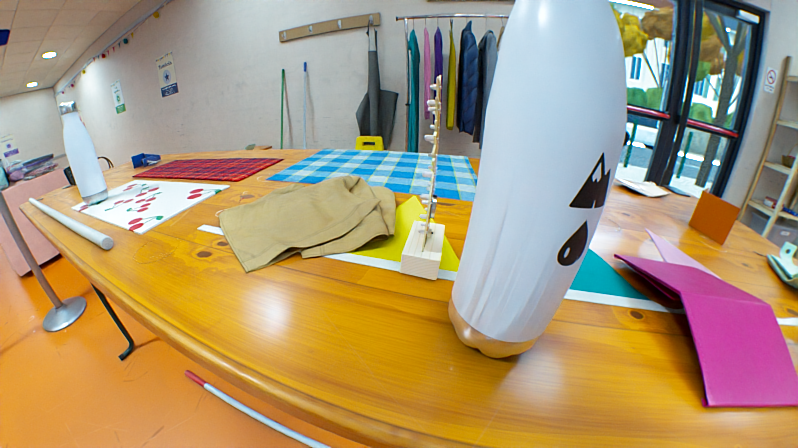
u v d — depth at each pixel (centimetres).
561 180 7.8
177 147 360.2
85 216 47.2
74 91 459.5
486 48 119.0
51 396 71.9
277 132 272.8
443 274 22.0
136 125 388.0
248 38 234.6
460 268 14.9
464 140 192.0
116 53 335.5
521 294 10.6
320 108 238.9
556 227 8.5
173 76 302.1
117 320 91.7
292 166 62.2
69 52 351.0
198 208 43.2
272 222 34.2
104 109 420.3
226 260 27.8
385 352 15.8
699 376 5.8
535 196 8.8
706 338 6.2
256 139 289.4
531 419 9.5
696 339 6.6
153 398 78.8
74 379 81.6
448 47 164.5
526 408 10.1
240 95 271.6
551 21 6.1
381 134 223.6
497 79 9.5
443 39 163.3
